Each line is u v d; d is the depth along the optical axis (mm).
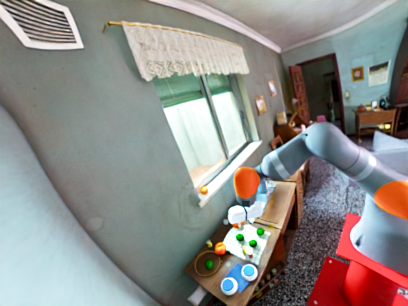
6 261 145
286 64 3213
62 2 436
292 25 1798
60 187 455
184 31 870
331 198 1667
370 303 602
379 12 1825
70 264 239
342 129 2977
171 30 797
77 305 185
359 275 585
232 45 1339
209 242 907
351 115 2719
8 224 168
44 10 418
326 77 3895
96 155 566
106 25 562
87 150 539
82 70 511
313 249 1194
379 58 1985
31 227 200
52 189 407
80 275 244
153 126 773
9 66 352
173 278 808
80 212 502
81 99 518
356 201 1420
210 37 1075
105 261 479
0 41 347
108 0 553
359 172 409
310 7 1324
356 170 410
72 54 473
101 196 571
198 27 1057
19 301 137
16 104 359
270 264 855
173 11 868
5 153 244
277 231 851
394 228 412
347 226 659
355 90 2454
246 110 1727
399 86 1842
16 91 359
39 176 348
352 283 643
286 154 536
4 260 144
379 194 379
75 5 463
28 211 215
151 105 765
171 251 817
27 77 376
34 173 322
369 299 595
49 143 432
